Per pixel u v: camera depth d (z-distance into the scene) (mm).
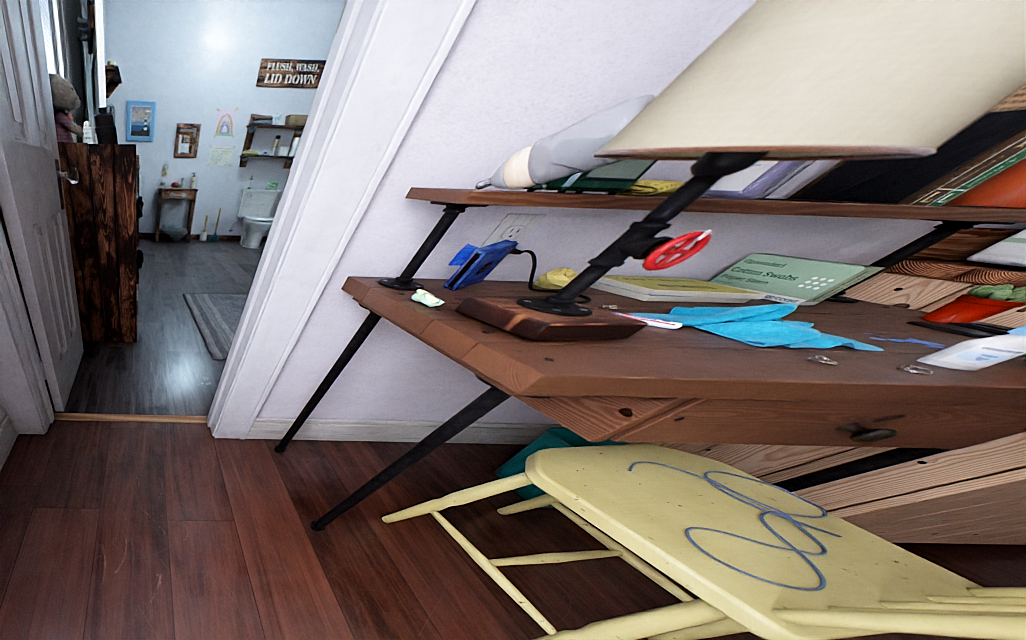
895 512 696
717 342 454
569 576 824
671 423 437
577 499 544
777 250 675
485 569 698
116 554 838
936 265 639
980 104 237
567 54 463
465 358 447
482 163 563
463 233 653
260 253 4144
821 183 548
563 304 447
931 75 230
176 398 1426
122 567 811
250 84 3583
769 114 267
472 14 435
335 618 731
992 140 438
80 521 914
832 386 371
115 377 1556
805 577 441
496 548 882
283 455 1153
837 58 243
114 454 1133
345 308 791
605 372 371
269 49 3380
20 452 1128
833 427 441
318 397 919
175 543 868
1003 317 592
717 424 438
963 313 540
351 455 1163
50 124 966
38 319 963
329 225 631
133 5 3161
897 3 224
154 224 4721
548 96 497
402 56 457
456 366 939
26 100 766
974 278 609
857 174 520
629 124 342
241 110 3750
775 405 406
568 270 641
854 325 532
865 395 382
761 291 647
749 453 830
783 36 256
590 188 479
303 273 708
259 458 1137
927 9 220
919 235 650
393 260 697
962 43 220
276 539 885
